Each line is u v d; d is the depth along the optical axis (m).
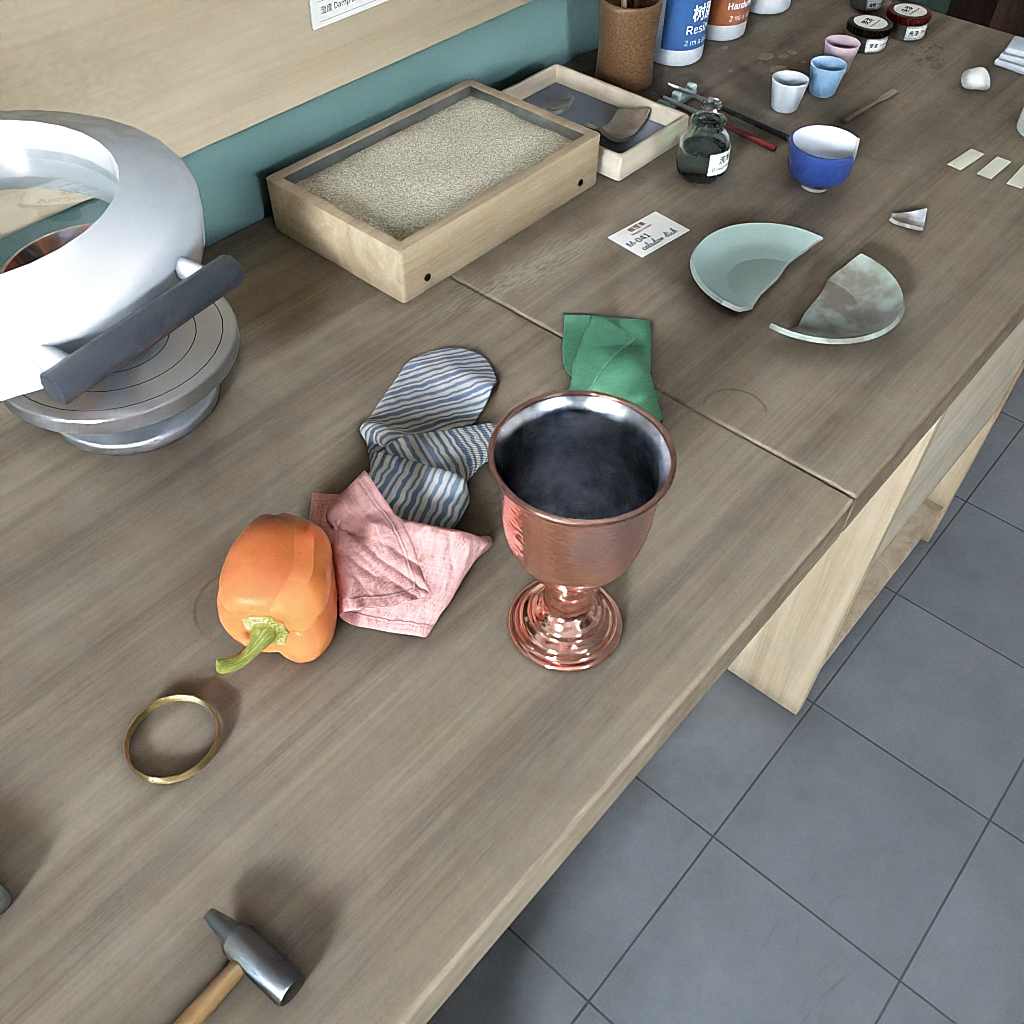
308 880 0.508
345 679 0.590
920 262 0.896
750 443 0.733
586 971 1.282
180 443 0.725
